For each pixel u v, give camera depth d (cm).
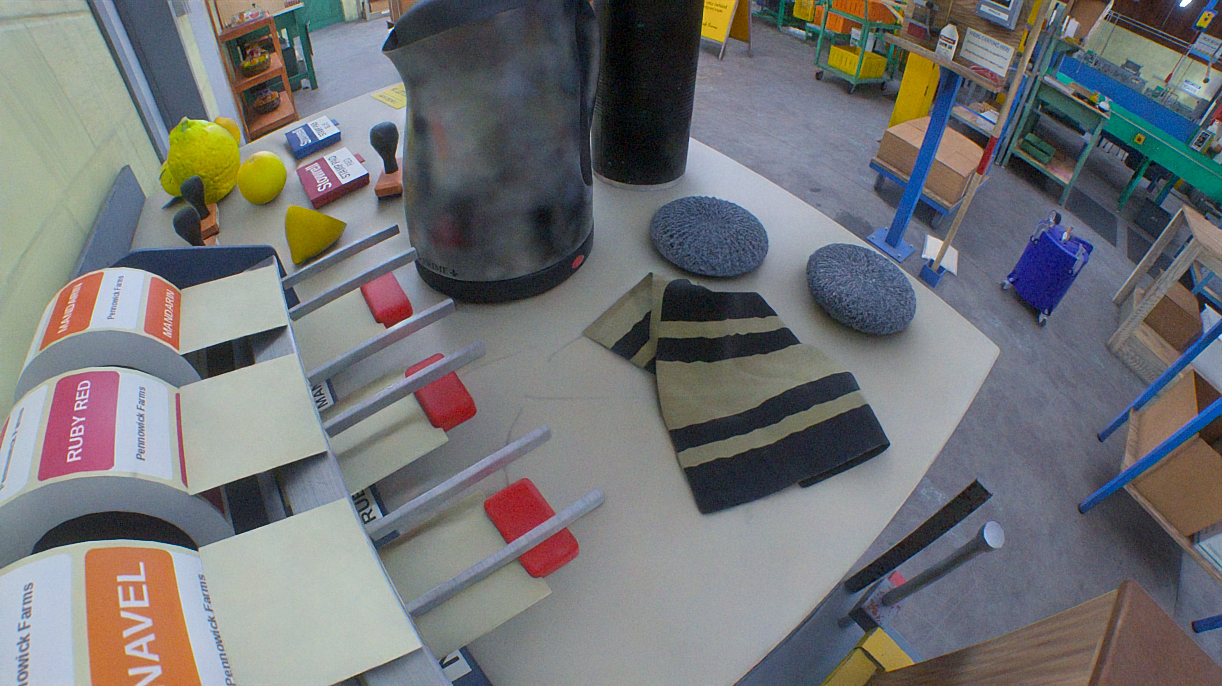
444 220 30.7
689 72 38.8
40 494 9.3
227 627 11.5
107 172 43.4
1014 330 168.1
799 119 290.9
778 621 22.0
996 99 420.2
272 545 14.5
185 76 112.7
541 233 32.9
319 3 588.3
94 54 42.6
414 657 13.7
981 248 207.8
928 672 32.6
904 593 44.4
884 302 33.8
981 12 102.9
